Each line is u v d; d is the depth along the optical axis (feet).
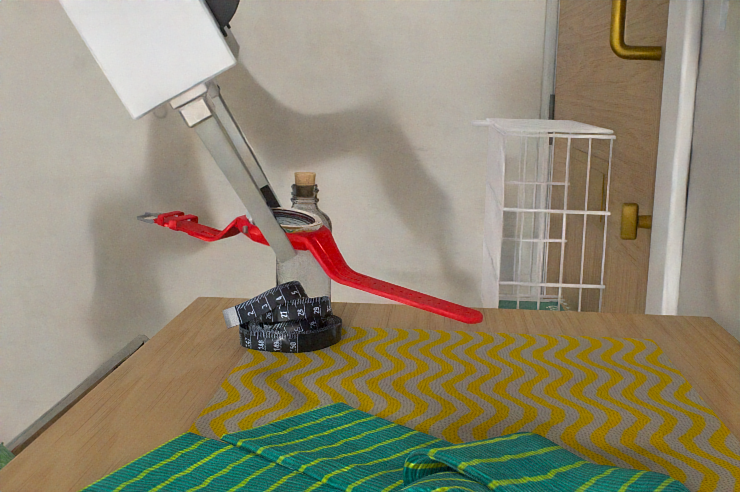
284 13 6.083
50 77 6.265
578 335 2.008
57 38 6.215
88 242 6.450
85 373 6.623
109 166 6.345
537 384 1.657
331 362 1.758
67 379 6.640
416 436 1.365
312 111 6.183
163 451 1.288
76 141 6.330
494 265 3.844
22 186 6.412
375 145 6.194
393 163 6.207
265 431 1.368
